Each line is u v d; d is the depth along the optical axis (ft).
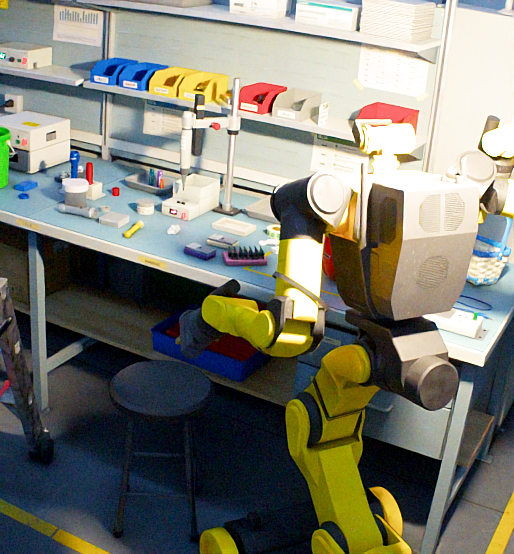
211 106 9.754
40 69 11.051
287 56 9.776
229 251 8.652
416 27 8.349
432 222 6.223
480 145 7.227
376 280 6.005
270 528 7.790
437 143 9.328
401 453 10.253
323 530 7.227
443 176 5.994
